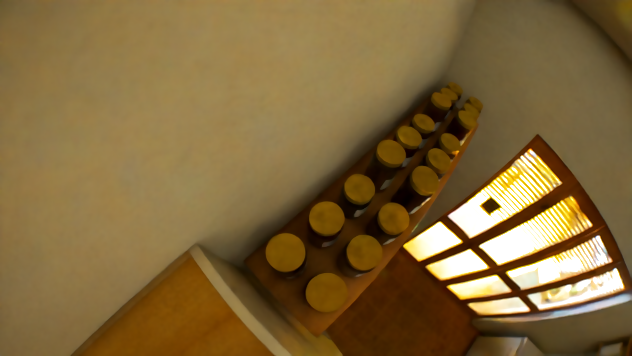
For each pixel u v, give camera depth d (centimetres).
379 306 211.6
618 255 39.2
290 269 38.5
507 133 77.0
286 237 41.4
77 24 5.7
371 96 43.7
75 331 16.6
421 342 189.3
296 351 27.9
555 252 82.6
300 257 39.7
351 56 28.9
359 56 30.3
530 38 45.3
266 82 21.7
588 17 20.1
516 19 45.1
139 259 22.9
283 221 55.7
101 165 12.9
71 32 5.7
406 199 53.8
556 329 87.7
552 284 90.5
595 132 39.2
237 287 33.4
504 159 85.0
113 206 15.9
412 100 71.5
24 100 5.0
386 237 50.3
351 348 188.8
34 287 9.2
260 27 16.3
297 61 22.6
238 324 26.0
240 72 18.4
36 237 9.0
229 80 18.1
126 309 24.3
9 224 6.1
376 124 58.8
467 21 59.3
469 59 71.7
